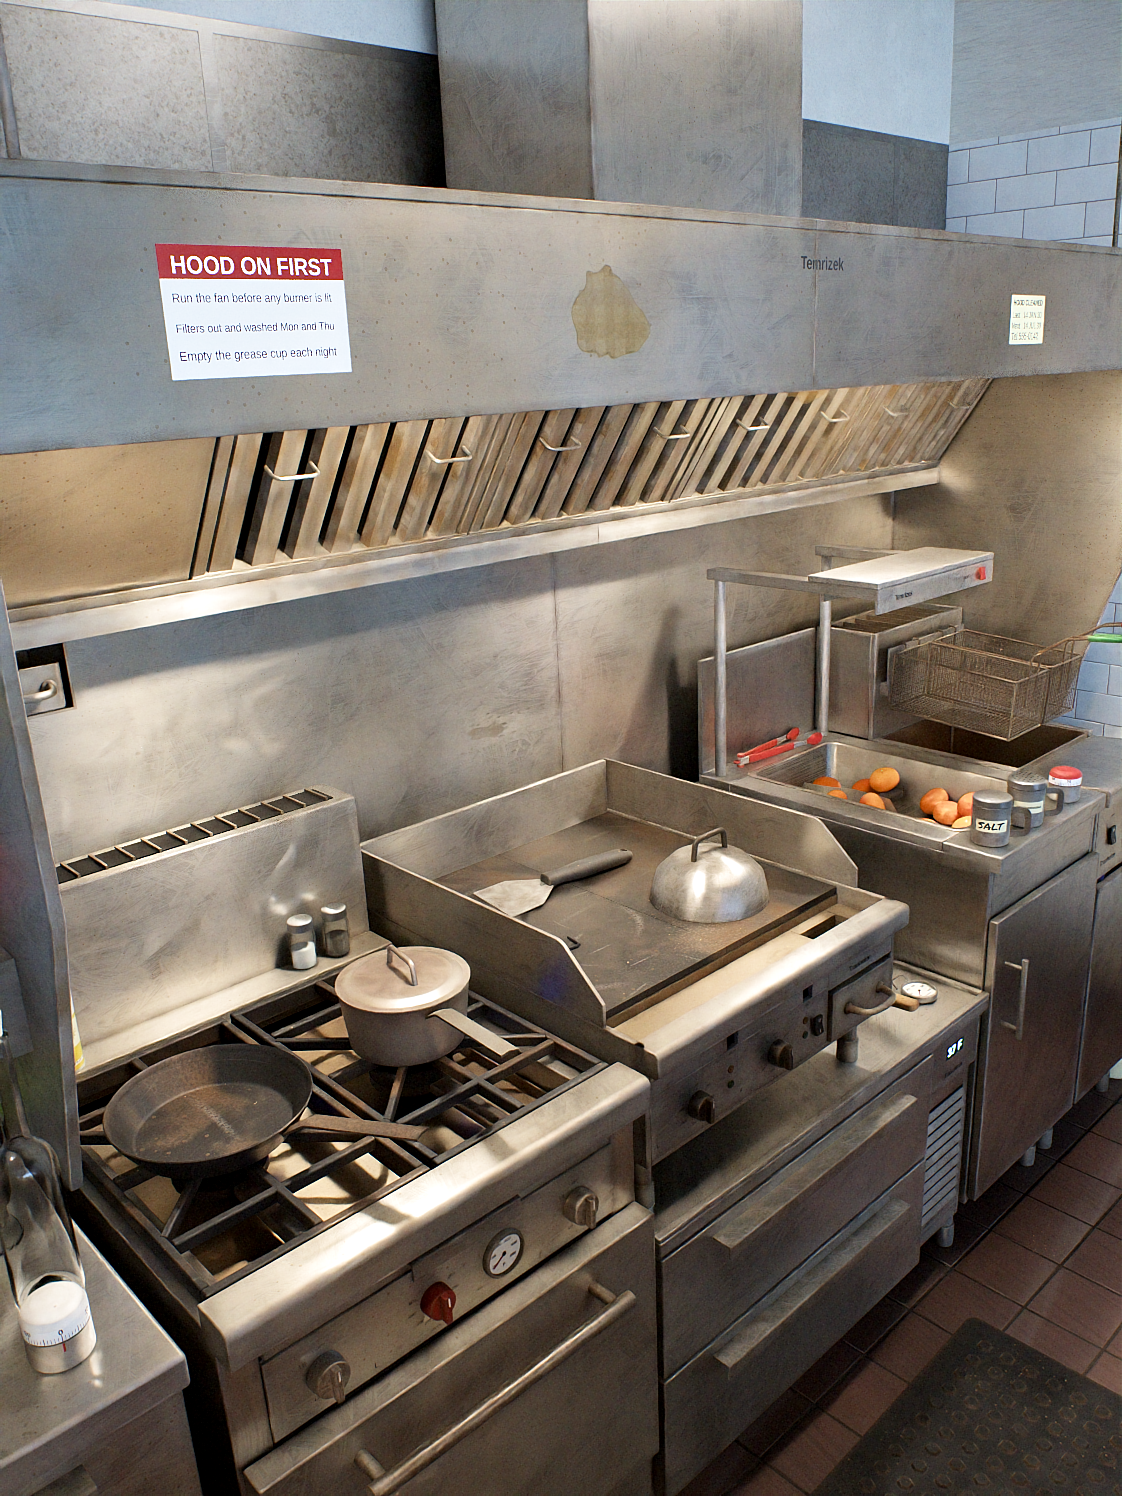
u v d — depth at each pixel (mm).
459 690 2199
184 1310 1218
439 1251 1331
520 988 1731
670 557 2524
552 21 1675
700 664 2573
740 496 2452
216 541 1642
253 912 1813
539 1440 1513
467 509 1933
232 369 1148
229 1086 1544
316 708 1993
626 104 1706
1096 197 2747
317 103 1802
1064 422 2703
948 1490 1934
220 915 1775
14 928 1232
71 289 1032
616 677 2482
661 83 1744
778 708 2797
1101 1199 2595
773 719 2792
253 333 1156
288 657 1937
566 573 2326
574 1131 1446
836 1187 1950
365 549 1849
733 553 2665
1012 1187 2651
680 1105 1640
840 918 1981
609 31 1658
